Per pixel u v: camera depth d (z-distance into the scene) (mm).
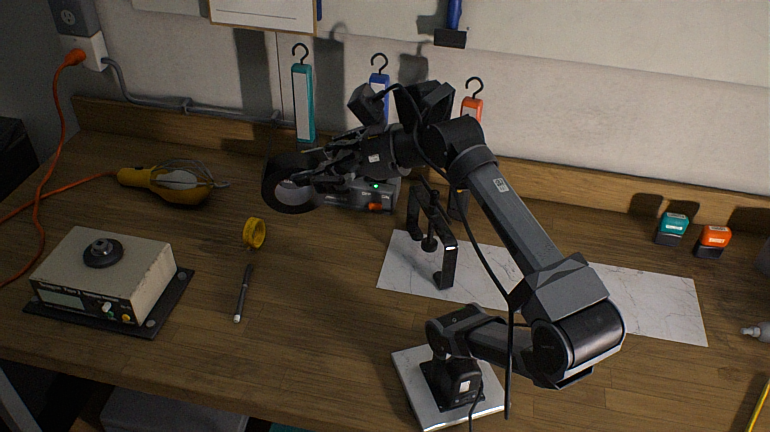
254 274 1171
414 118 787
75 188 1354
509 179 1350
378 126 812
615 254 1239
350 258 1211
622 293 1156
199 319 1084
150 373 995
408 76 1267
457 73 1238
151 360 1015
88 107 1484
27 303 1089
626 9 1061
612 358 1043
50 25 1380
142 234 1247
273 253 1216
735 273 1206
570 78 1192
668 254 1243
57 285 1028
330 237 1255
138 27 1333
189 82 1399
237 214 1302
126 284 1031
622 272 1199
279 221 1289
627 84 1173
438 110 779
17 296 1111
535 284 631
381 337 1065
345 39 1244
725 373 1023
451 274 1125
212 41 1316
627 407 970
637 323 1101
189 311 1097
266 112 1406
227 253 1212
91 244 1086
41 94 1521
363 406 961
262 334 1063
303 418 950
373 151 822
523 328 1088
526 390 991
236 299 1122
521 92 1234
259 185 1380
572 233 1284
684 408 971
